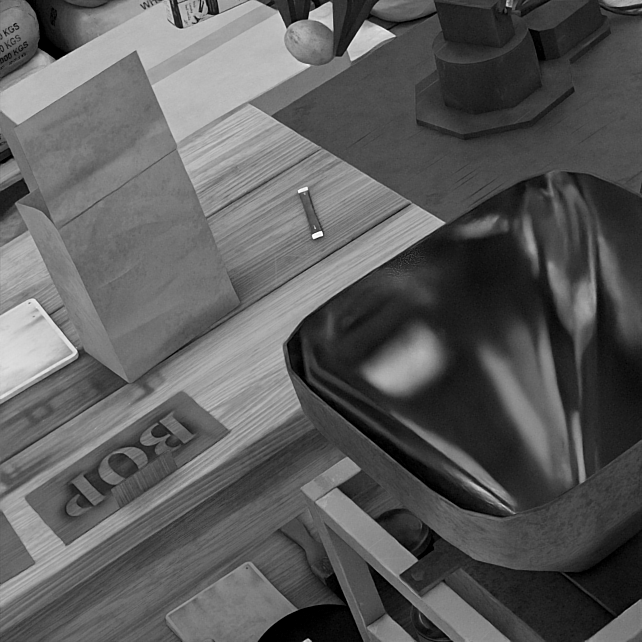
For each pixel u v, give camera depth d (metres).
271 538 2.364
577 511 1.102
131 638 2.284
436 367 1.387
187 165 2.020
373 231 1.796
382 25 3.749
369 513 2.348
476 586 1.391
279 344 1.685
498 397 1.401
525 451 1.404
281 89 2.709
